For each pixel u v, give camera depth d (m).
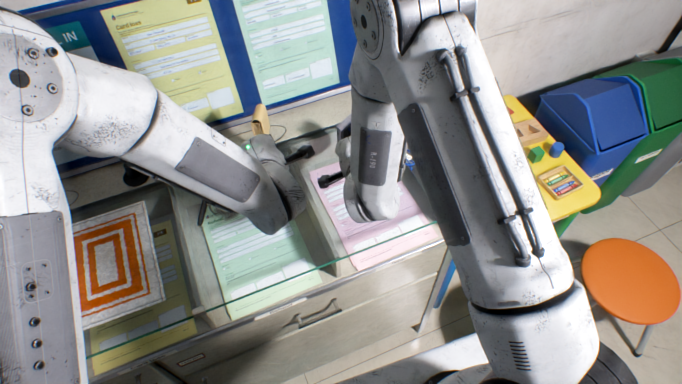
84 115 0.344
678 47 1.686
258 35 1.017
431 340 1.649
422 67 0.379
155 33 0.939
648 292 1.443
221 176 0.491
